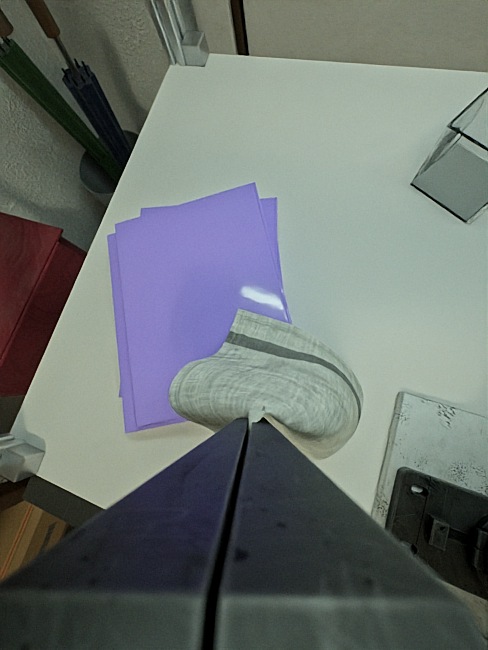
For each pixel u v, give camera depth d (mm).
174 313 272
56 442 312
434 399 261
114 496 289
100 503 290
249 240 276
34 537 690
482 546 207
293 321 298
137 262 291
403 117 329
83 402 317
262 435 87
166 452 290
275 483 53
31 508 695
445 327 273
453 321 273
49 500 302
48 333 462
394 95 337
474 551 209
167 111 389
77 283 352
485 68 417
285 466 61
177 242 289
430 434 246
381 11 395
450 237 290
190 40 374
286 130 351
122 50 577
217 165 356
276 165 342
